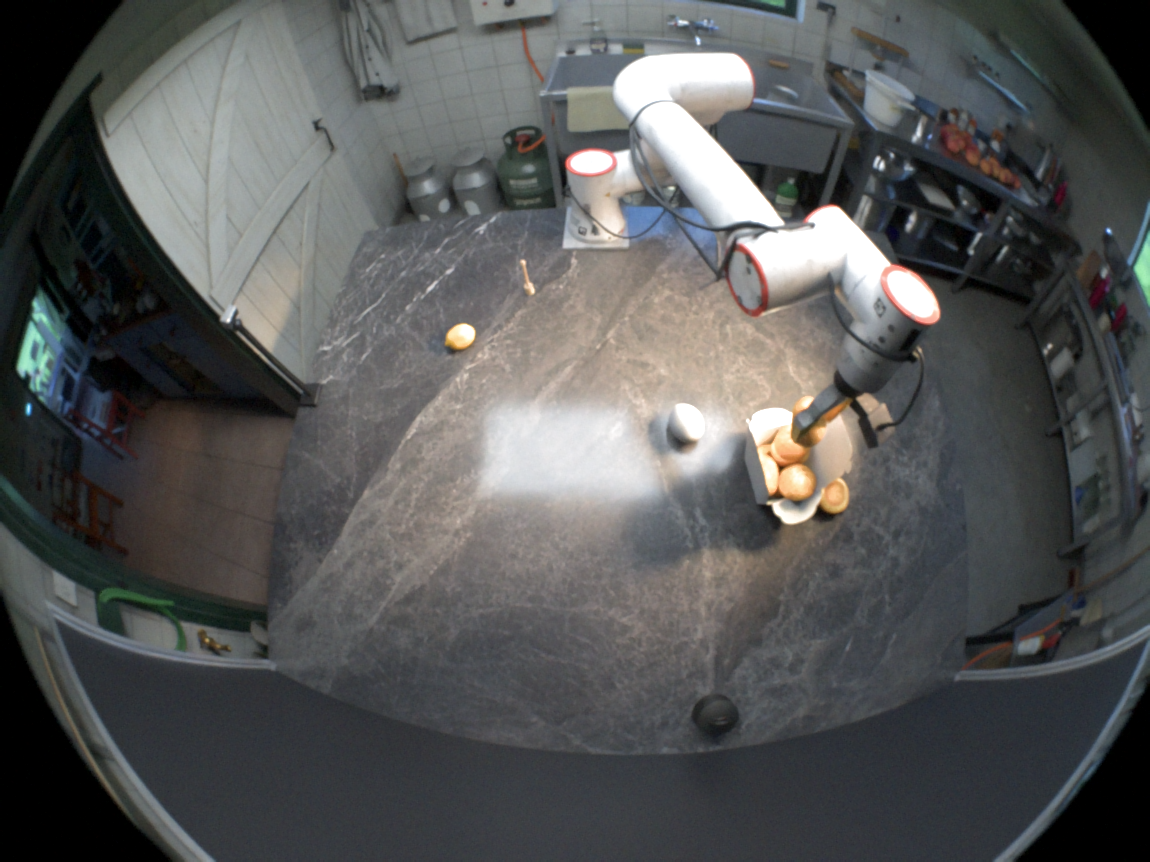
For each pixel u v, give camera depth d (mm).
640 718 659
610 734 647
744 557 775
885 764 334
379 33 1217
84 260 944
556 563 796
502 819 330
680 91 537
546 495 852
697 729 638
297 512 857
